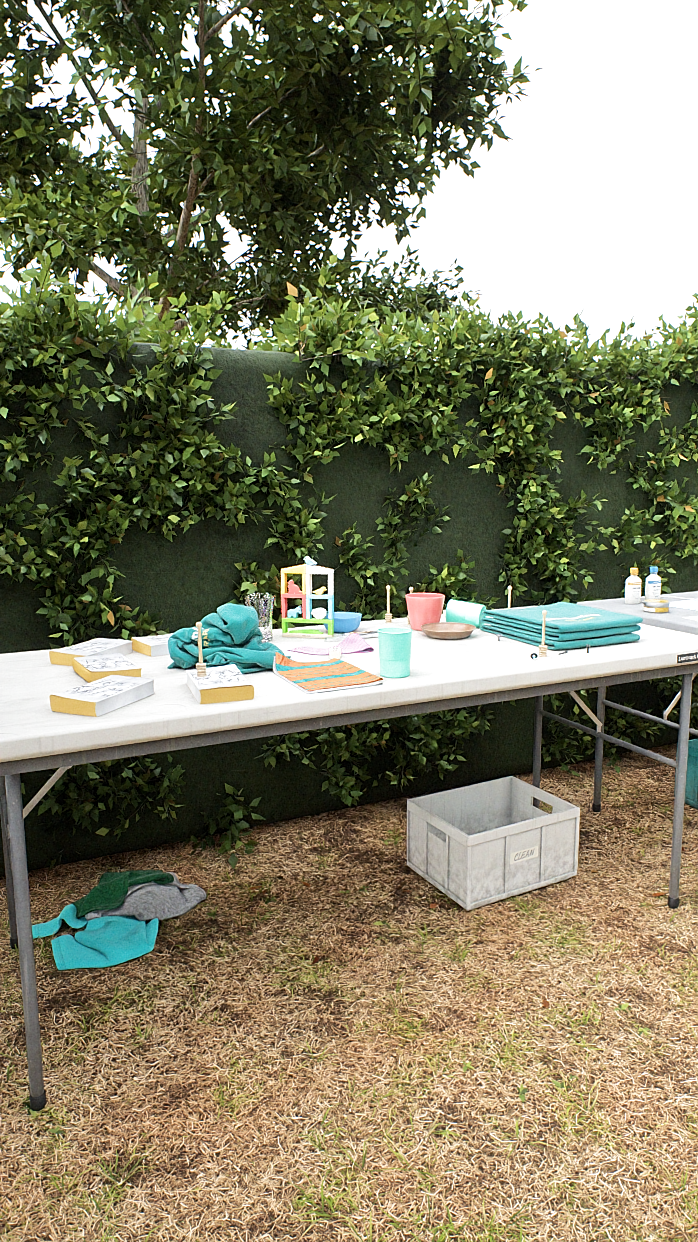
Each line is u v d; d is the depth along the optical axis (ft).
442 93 36.533
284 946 6.704
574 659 6.177
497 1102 4.998
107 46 28.324
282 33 30.268
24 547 7.369
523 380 9.277
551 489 9.636
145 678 5.277
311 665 5.979
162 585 7.966
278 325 8.400
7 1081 5.202
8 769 4.489
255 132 36.168
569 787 10.120
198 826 8.514
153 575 7.914
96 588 7.664
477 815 8.305
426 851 7.662
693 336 9.956
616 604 8.881
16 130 35.471
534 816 8.189
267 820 8.890
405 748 9.284
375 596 8.897
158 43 28.939
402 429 8.676
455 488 9.264
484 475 9.409
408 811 7.884
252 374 8.051
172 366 7.586
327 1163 4.565
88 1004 5.966
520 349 9.036
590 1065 5.304
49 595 7.371
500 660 6.163
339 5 26.379
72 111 31.820
